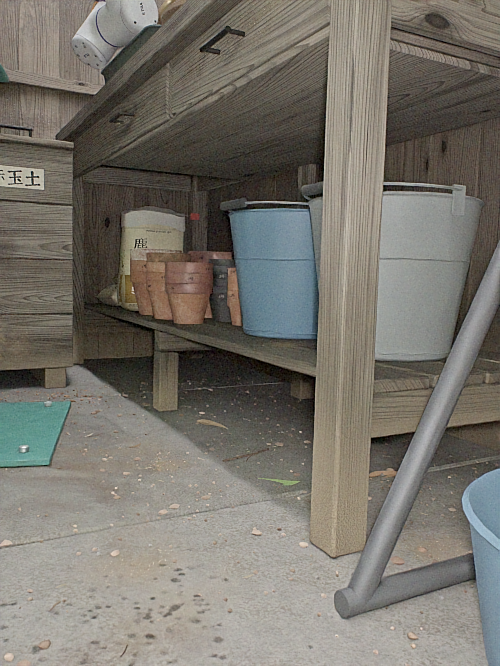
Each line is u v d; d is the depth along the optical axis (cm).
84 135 189.0
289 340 118.1
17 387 173.8
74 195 211.6
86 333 226.7
